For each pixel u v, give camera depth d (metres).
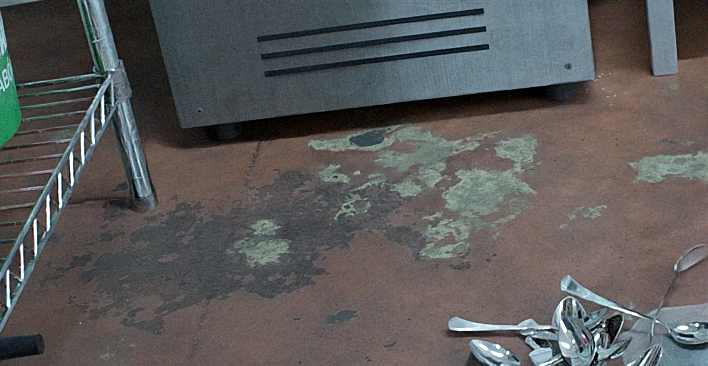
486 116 1.461
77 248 1.370
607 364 1.058
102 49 1.323
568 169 1.332
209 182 1.443
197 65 1.456
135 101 1.662
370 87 1.450
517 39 1.406
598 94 1.460
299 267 1.265
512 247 1.230
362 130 1.484
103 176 1.500
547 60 1.415
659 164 1.309
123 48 1.823
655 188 1.272
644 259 1.174
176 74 1.463
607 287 1.149
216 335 1.192
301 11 1.414
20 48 1.899
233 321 1.206
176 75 1.464
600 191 1.286
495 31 1.404
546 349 1.074
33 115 1.683
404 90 1.448
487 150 1.395
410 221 1.301
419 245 1.261
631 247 1.194
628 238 1.207
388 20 1.409
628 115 1.407
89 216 1.425
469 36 1.410
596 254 1.195
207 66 1.455
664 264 1.162
